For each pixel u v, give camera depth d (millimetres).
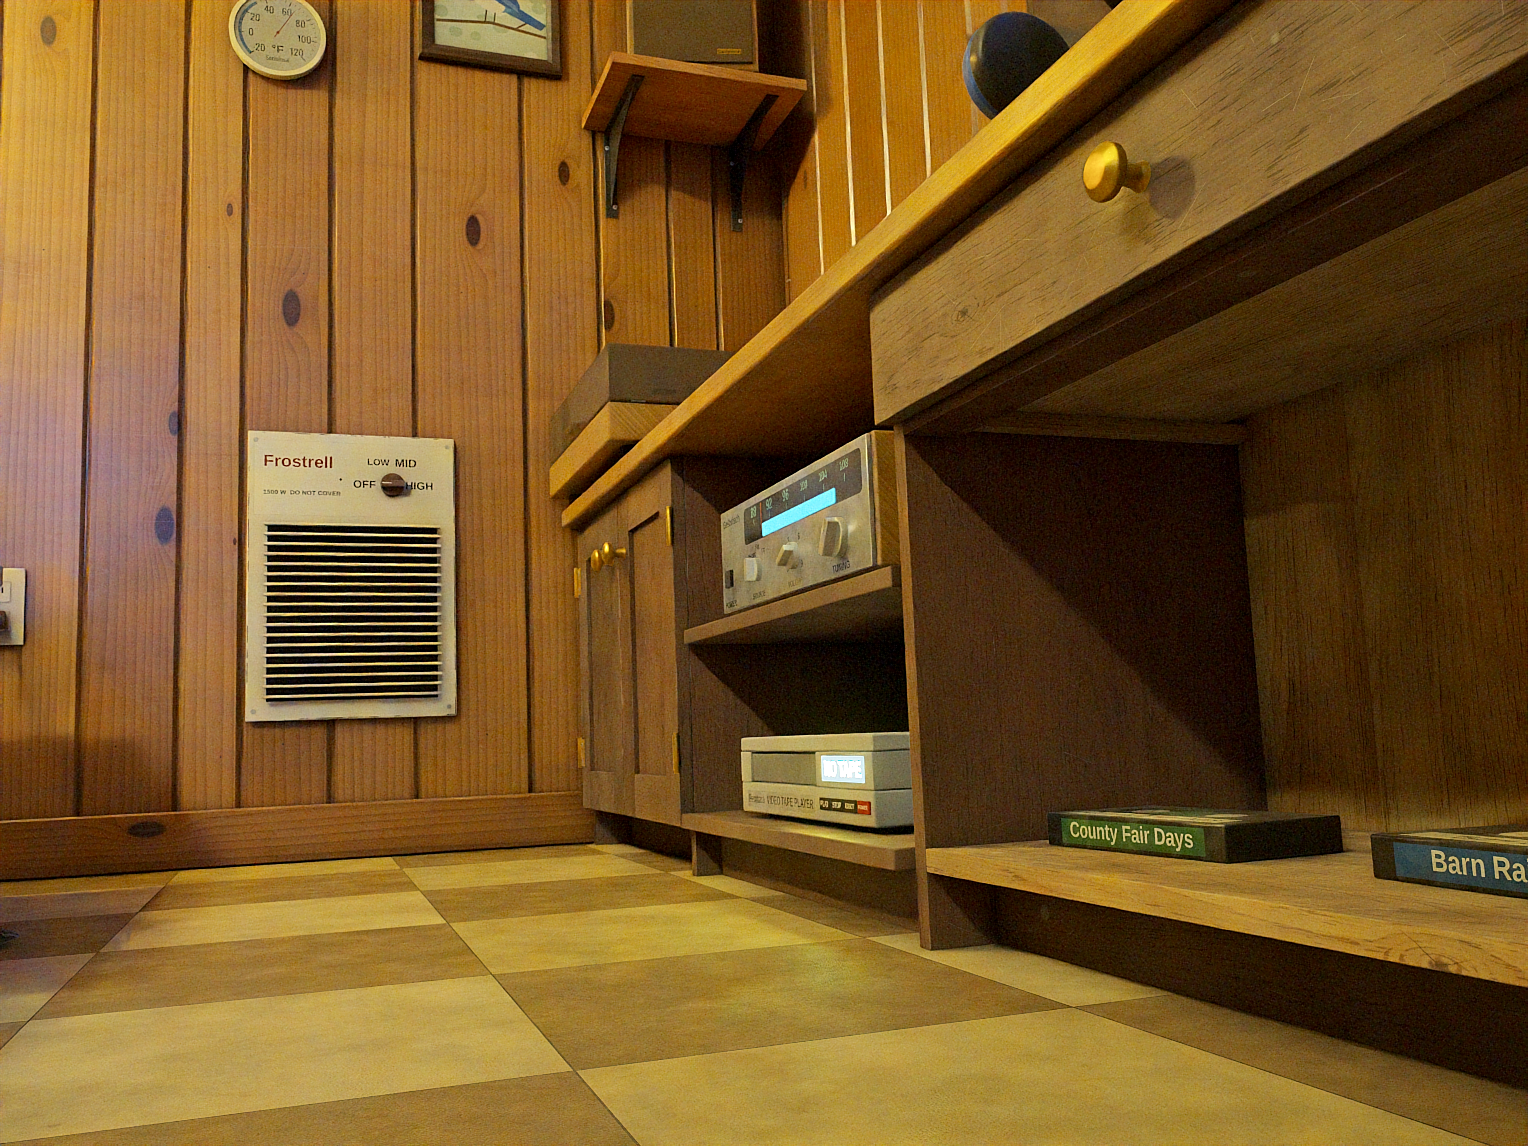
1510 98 511
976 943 991
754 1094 605
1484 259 732
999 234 850
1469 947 527
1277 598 1091
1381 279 759
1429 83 526
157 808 1907
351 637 2017
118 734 1901
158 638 1936
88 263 1971
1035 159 810
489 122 2215
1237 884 708
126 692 1912
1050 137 780
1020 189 826
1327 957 678
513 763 2093
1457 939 532
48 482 1911
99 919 1358
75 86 1993
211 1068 695
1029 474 1061
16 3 1979
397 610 2047
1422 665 950
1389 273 749
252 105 2081
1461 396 919
